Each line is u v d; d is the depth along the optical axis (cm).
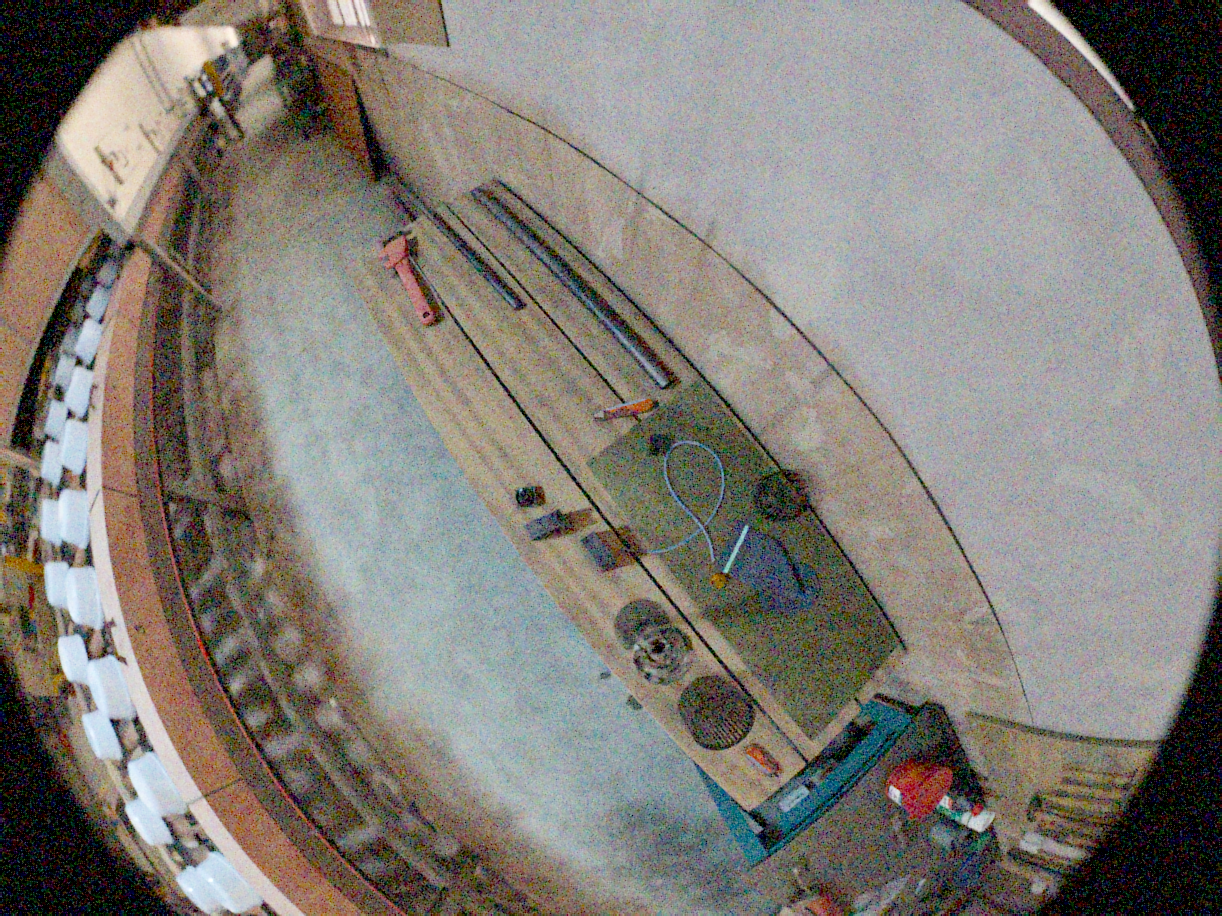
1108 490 13.4
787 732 54.2
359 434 157.8
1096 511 15.2
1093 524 15.7
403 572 143.4
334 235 191.6
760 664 57.7
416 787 117.3
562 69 40.3
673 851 112.0
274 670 104.7
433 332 72.3
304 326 173.0
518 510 63.9
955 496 34.5
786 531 63.7
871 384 39.0
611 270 74.9
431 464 155.3
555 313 73.8
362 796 94.2
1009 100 7.2
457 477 154.3
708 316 59.2
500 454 66.3
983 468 28.9
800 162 28.0
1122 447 11.0
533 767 124.1
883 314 31.9
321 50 135.7
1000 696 34.5
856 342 37.5
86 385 64.3
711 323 59.7
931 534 41.1
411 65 70.4
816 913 36.9
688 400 69.5
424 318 70.6
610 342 72.3
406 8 45.2
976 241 18.2
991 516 30.0
